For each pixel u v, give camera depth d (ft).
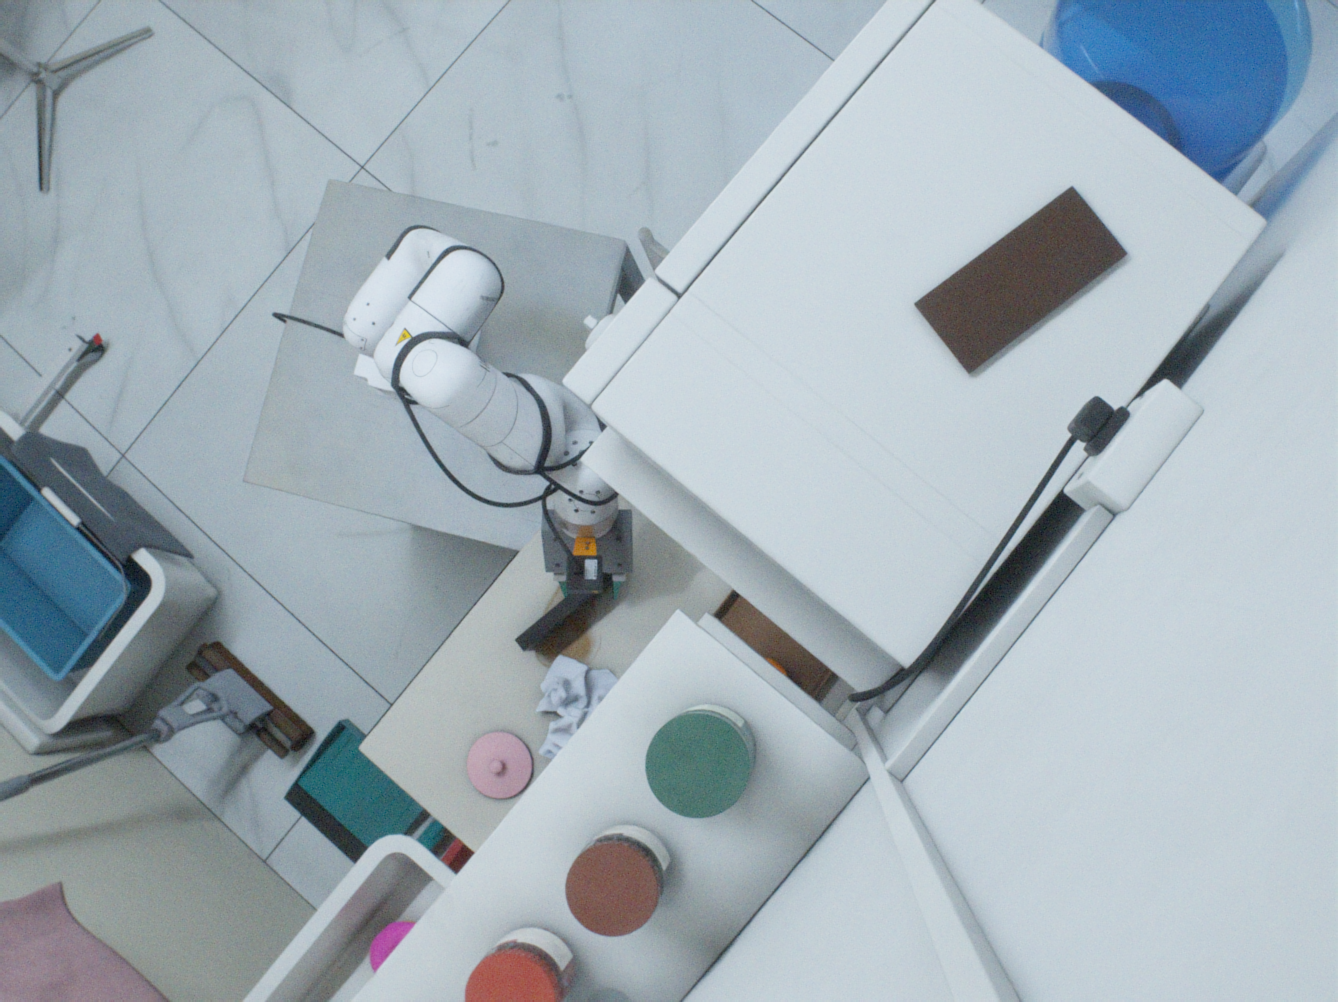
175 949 6.687
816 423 3.312
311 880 8.388
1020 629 2.789
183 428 8.803
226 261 8.931
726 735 2.981
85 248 9.006
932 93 3.401
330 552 8.644
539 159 8.895
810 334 3.341
